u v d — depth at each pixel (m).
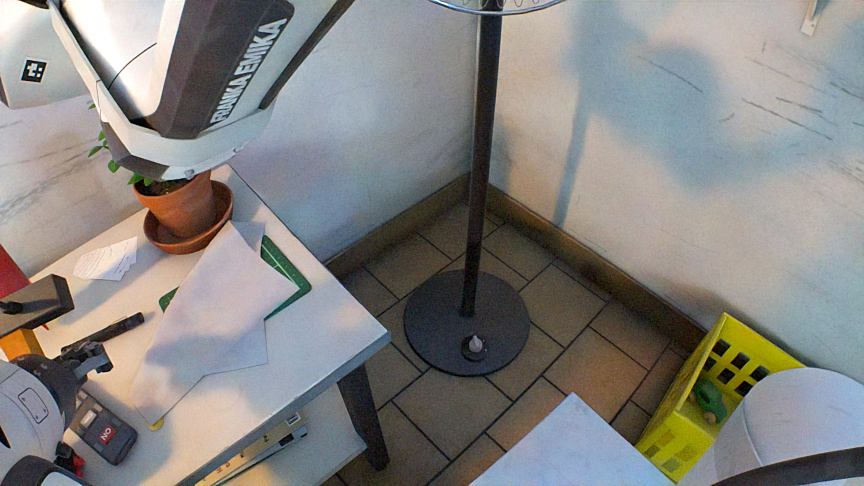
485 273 1.267
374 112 1.035
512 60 1.086
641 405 0.994
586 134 1.035
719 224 0.869
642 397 1.009
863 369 0.701
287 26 0.128
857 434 0.151
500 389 1.042
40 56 0.198
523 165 1.253
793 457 0.157
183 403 0.457
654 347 1.103
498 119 1.234
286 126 0.886
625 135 0.952
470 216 0.903
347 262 1.247
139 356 0.496
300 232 1.074
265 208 0.679
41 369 0.274
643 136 0.918
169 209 0.567
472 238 0.939
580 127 1.038
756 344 0.849
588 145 1.047
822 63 0.558
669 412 0.765
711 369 0.983
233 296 0.557
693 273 0.981
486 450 0.940
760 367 0.930
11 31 0.174
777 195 0.734
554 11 0.920
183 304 0.535
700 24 0.696
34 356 0.285
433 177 1.334
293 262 0.603
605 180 1.060
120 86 0.181
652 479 0.491
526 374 1.068
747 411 0.206
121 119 0.173
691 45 0.731
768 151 0.711
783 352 0.805
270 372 0.489
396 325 1.171
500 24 0.625
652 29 0.775
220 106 0.164
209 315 0.536
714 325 0.908
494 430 0.972
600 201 1.105
